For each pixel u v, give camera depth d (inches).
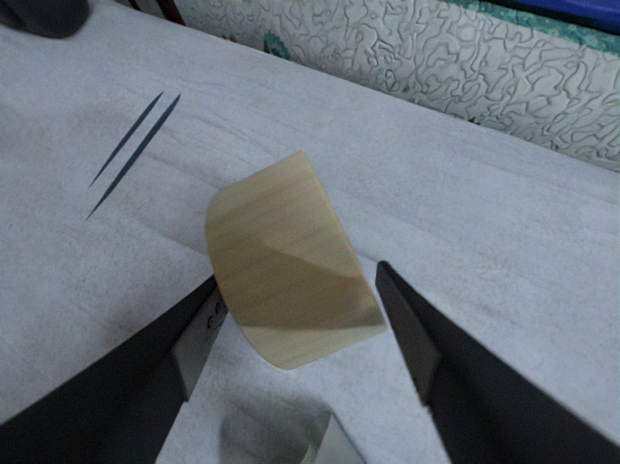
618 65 8.80
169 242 8.30
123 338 7.48
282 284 2.95
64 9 10.38
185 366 2.31
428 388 2.25
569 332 7.20
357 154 9.16
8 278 8.34
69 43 11.25
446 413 1.99
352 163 9.07
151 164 9.40
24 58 10.92
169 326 2.36
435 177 8.76
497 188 8.58
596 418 6.56
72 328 7.60
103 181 9.42
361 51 11.76
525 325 7.29
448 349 2.11
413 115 9.58
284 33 12.78
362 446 6.54
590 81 9.14
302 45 12.88
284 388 6.99
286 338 3.15
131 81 10.55
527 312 7.39
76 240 8.70
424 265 7.88
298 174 3.33
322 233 2.90
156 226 8.46
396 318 3.07
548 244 7.97
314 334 3.17
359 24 10.99
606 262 7.75
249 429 6.73
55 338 7.54
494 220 8.25
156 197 8.82
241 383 7.11
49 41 11.25
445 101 11.87
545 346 7.11
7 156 9.52
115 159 9.68
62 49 11.15
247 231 3.15
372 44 11.32
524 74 9.77
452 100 11.67
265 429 6.71
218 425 6.81
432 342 2.24
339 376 7.02
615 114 9.37
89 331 7.54
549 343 7.13
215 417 6.87
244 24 13.42
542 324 7.28
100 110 10.10
